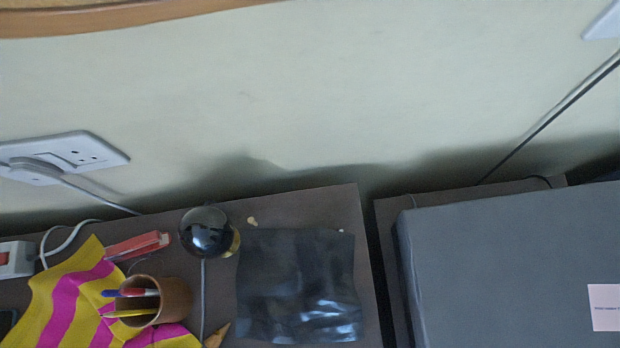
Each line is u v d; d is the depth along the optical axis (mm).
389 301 643
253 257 525
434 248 500
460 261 495
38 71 257
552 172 827
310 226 540
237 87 328
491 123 495
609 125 556
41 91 279
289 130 436
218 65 290
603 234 502
